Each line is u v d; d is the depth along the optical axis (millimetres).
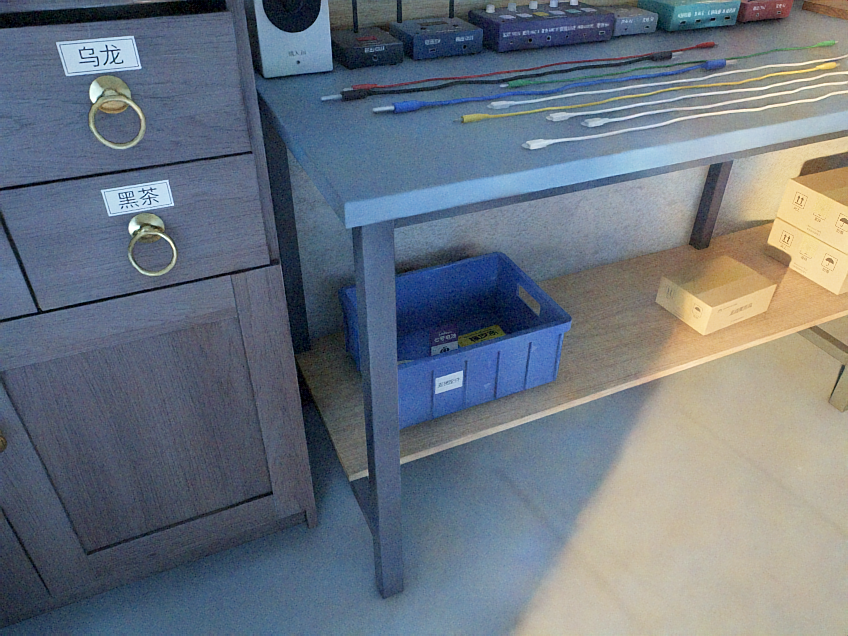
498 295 1572
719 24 1325
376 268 785
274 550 1261
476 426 1311
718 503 1363
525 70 1064
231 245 885
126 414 969
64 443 951
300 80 1012
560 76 1046
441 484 1394
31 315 827
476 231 1604
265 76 1006
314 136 824
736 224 2010
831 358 1751
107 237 811
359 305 838
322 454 1458
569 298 1680
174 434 1025
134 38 709
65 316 843
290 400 1075
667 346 1526
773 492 1388
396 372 891
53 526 1013
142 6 995
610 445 1490
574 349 1512
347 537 1286
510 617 1158
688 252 1876
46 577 1061
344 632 1133
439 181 721
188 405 1006
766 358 1748
